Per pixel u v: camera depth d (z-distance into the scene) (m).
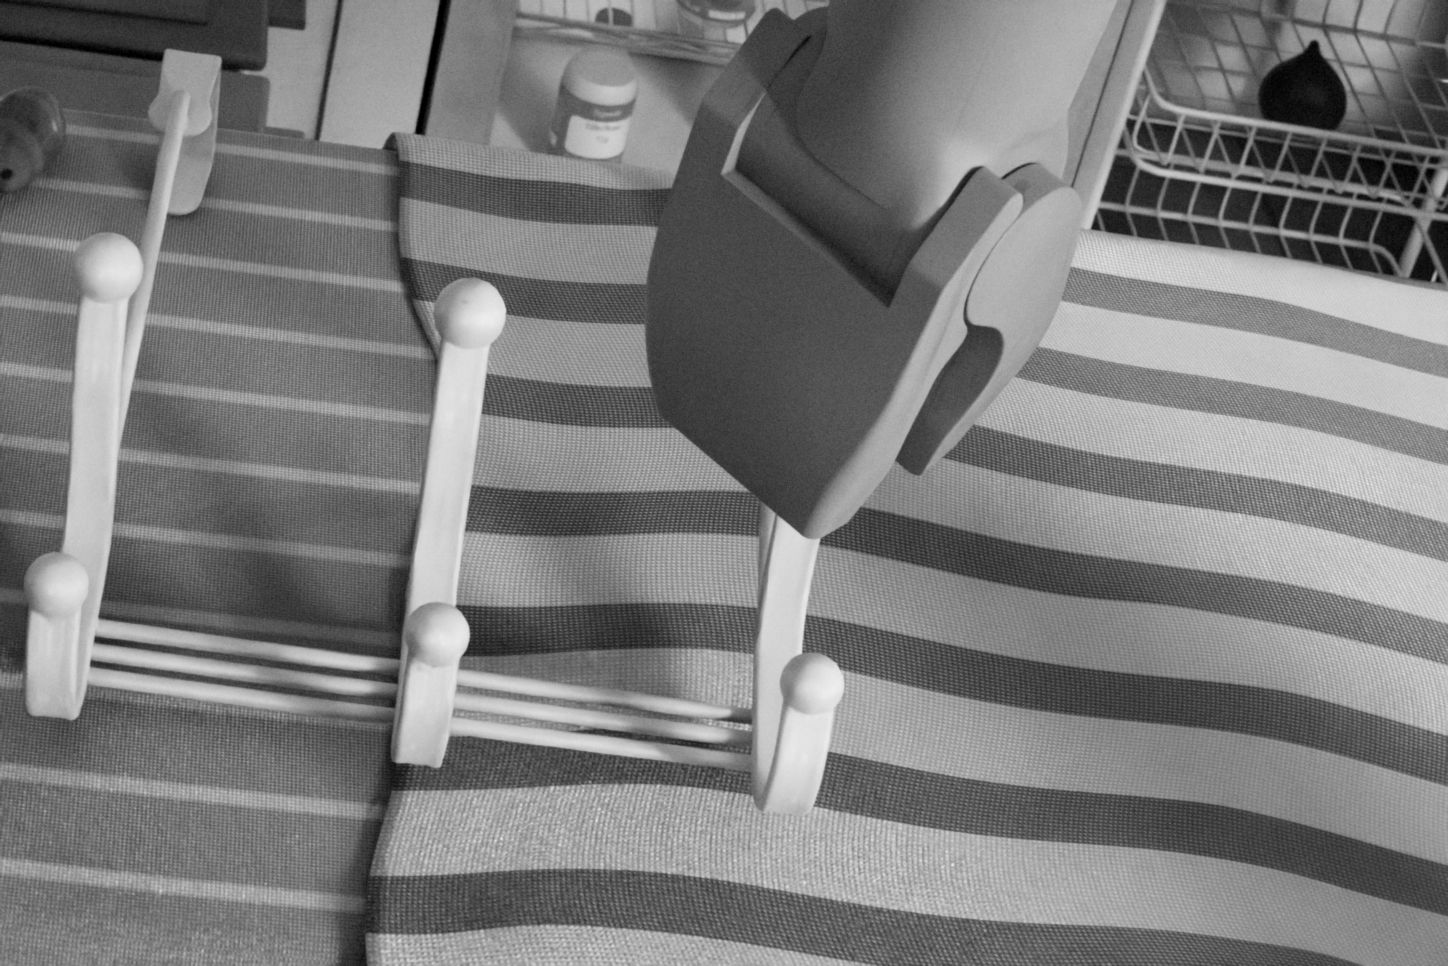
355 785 0.809
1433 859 0.878
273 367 0.942
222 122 1.816
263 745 0.813
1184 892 0.844
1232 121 2.388
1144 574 0.954
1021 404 1.013
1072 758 0.879
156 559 0.861
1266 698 0.919
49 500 0.871
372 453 0.920
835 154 0.760
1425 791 0.901
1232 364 1.060
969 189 0.748
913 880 0.826
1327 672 0.936
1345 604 0.966
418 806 0.805
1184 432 1.020
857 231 0.765
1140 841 0.857
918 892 0.822
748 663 0.879
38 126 0.980
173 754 0.803
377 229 1.013
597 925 0.785
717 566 0.912
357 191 1.028
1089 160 2.405
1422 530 1.007
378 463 0.917
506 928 0.776
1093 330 1.057
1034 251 0.779
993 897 0.827
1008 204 0.745
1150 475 0.997
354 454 0.918
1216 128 2.393
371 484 0.908
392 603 0.869
